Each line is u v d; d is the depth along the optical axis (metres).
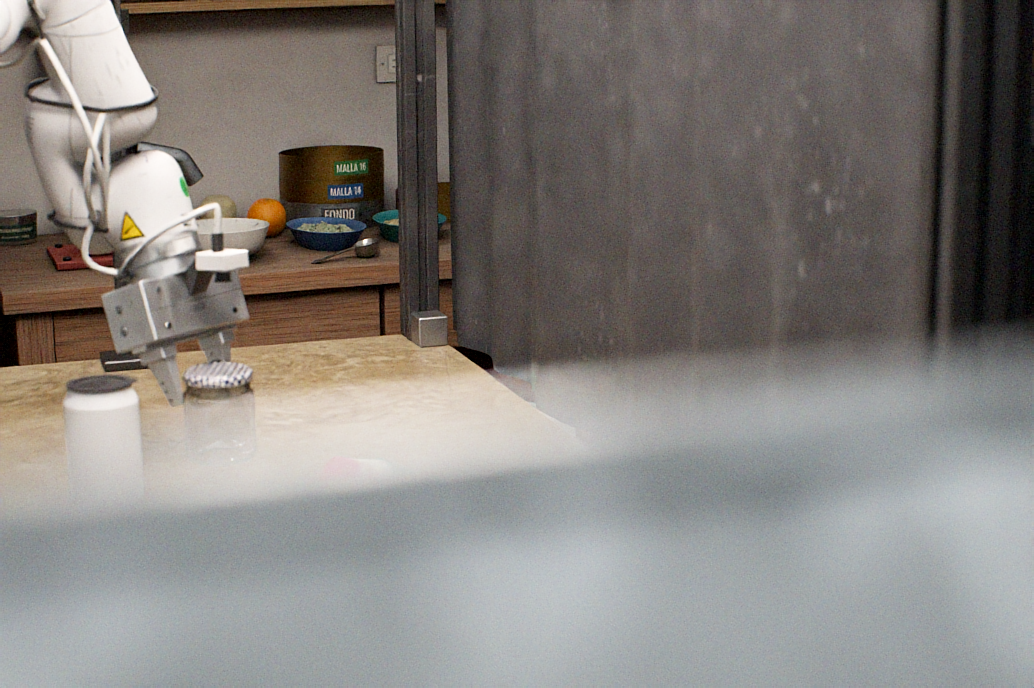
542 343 1.765
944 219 0.966
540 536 0.143
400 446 0.139
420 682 0.137
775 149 1.269
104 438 1.452
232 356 2.031
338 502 0.136
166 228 1.560
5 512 0.127
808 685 0.148
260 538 0.135
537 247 1.760
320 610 0.136
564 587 0.143
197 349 2.804
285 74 3.314
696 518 0.148
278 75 3.310
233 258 1.570
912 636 0.152
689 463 0.146
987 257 0.971
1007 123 0.954
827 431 0.151
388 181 3.436
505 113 1.864
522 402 1.819
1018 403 0.158
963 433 0.156
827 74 1.185
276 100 3.319
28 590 0.129
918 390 0.156
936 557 0.154
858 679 0.149
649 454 0.145
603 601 0.143
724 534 0.148
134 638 0.131
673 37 1.427
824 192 1.205
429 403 1.817
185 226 1.599
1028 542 0.158
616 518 0.145
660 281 1.486
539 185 1.739
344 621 0.136
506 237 1.895
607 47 1.594
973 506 0.157
